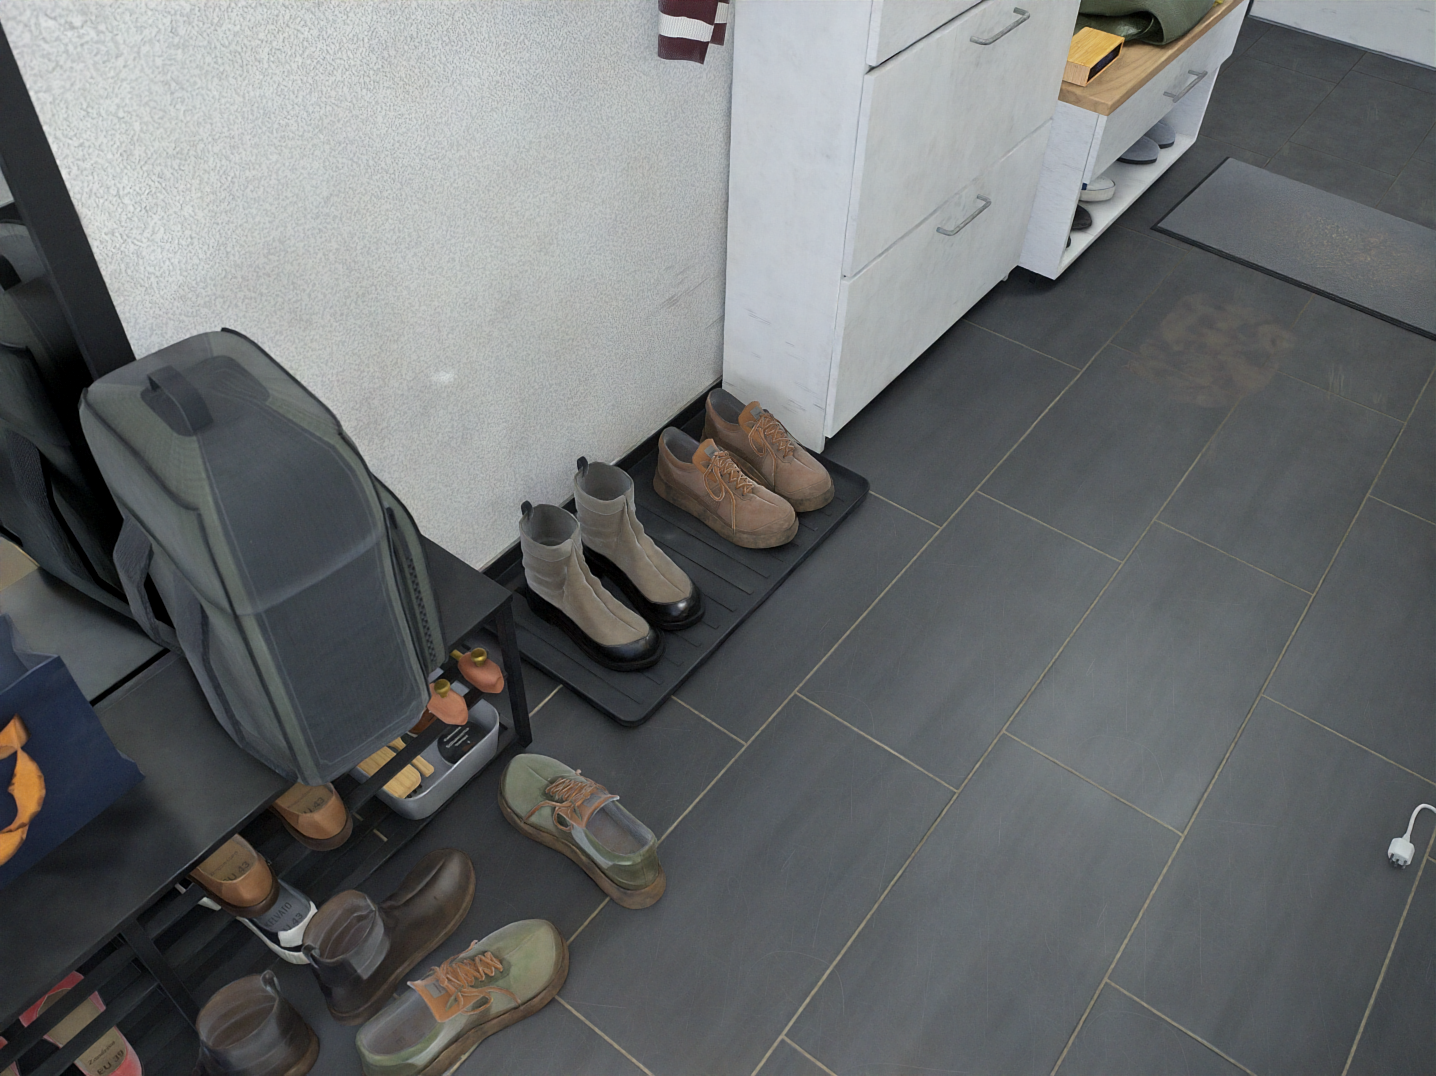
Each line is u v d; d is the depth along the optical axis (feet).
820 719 6.209
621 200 6.126
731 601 6.745
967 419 7.944
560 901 5.459
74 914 4.143
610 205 6.071
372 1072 4.641
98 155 3.774
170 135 3.944
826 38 5.848
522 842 5.667
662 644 6.400
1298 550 7.158
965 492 7.445
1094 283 9.124
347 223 4.734
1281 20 12.682
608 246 6.218
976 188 7.585
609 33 5.466
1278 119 11.160
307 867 5.546
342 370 5.082
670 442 7.245
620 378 6.901
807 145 6.301
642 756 6.023
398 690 4.454
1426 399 8.223
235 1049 4.402
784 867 5.608
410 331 5.311
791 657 6.493
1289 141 10.855
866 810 5.834
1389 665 6.547
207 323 4.411
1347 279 9.208
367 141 4.625
